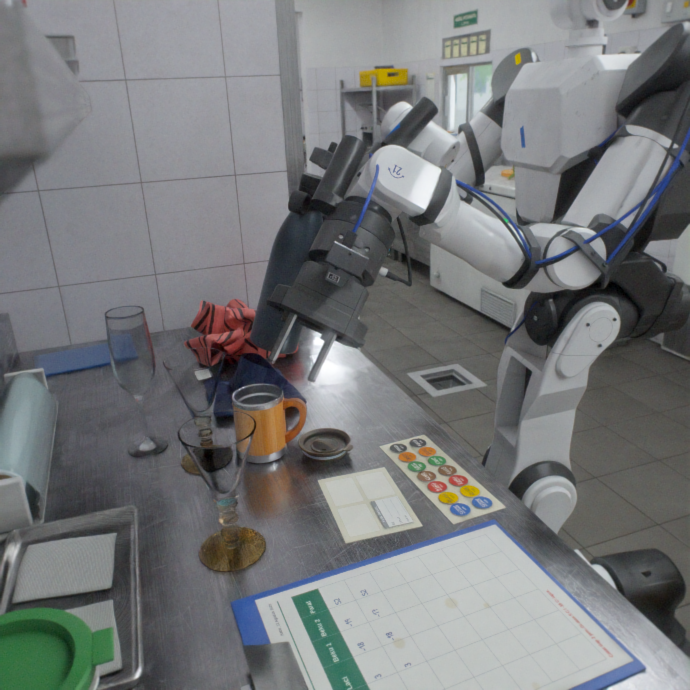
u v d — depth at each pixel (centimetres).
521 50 118.6
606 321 107.9
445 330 385.9
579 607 61.9
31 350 137.0
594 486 229.9
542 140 98.7
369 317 413.9
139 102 128.2
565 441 120.0
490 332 379.6
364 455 90.3
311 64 607.5
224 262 145.1
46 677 42.0
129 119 128.6
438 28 520.6
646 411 280.8
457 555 69.6
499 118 120.1
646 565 141.3
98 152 128.7
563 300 110.5
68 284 135.1
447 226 78.0
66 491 84.8
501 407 125.4
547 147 97.5
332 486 83.3
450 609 62.4
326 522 76.5
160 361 126.2
